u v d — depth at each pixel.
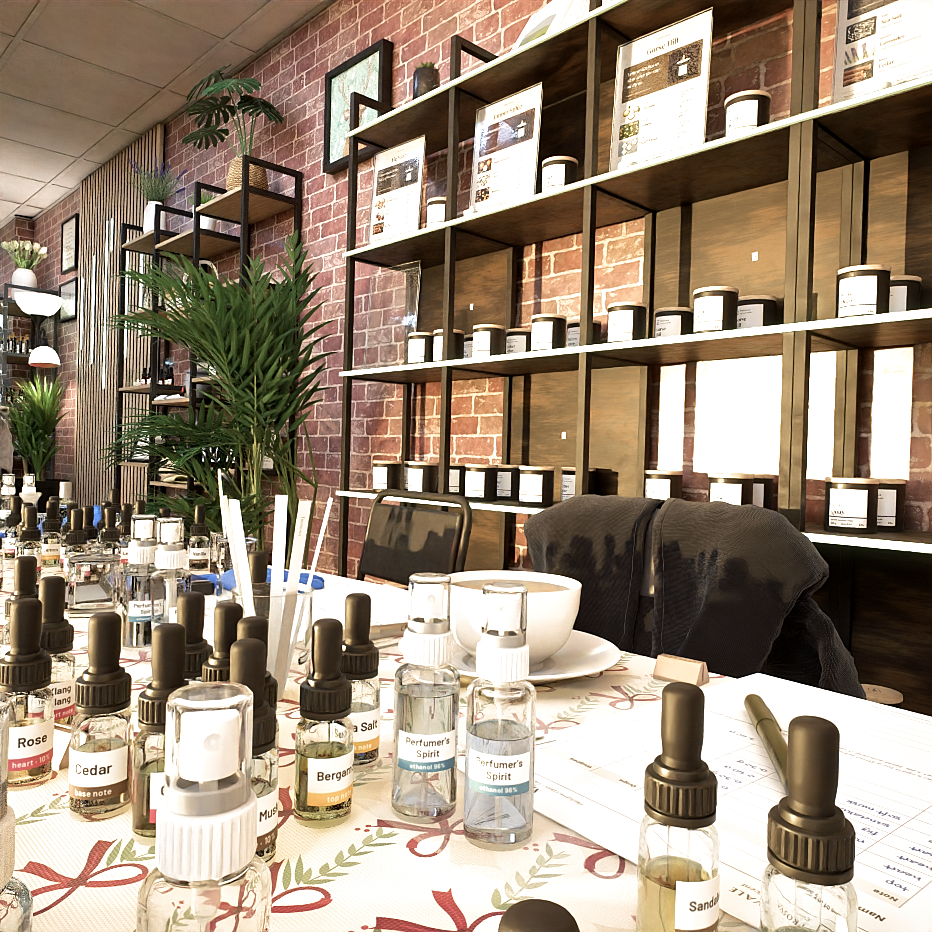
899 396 1.414
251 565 0.541
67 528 0.980
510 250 2.088
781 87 1.583
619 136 1.645
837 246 1.476
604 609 1.288
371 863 0.300
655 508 1.272
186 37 3.082
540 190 2.028
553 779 0.378
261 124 3.176
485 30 2.220
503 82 1.898
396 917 0.266
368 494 2.154
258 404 2.335
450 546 1.564
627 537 1.264
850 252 1.448
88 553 0.939
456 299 2.261
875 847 0.319
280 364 2.322
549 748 0.418
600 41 1.618
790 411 1.298
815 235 1.506
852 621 1.447
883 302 1.259
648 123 1.596
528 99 1.861
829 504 1.304
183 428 2.336
